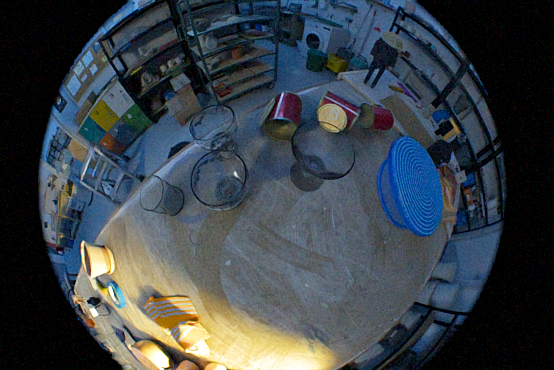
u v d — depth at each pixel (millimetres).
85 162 561
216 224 327
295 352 220
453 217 246
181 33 721
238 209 338
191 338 187
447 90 450
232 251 310
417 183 256
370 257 304
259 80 1535
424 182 258
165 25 605
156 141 1453
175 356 168
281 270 300
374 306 257
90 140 737
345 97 463
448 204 288
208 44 789
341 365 178
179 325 199
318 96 455
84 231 978
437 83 645
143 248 295
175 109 1286
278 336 242
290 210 340
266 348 226
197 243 312
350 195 352
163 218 325
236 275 294
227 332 241
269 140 392
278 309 270
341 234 324
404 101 489
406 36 525
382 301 259
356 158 384
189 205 338
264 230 326
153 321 217
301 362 202
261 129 403
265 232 325
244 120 413
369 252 308
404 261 292
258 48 1223
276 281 292
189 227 322
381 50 282
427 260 282
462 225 834
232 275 293
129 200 334
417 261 286
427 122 461
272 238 321
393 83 535
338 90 475
